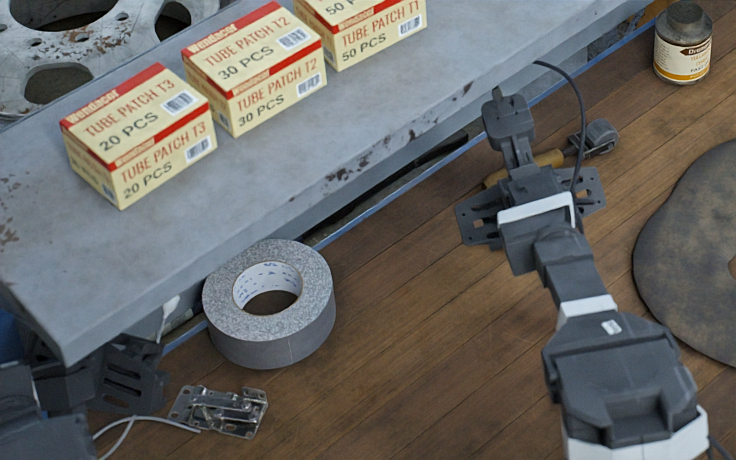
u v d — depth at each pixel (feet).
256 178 4.468
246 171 4.490
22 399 4.200
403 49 4.881
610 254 5.998
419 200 6.238
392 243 6.067
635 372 3.761
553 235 4.402
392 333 5.734
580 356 3.828
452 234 6.095
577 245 4.364
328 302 5.661
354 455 5.344
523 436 5.384
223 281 5.733
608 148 6.367
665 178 6.299
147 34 9.859
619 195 6.233
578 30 5.054
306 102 4.706
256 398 5.489
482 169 6.361
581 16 5.026
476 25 4.962
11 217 4.379
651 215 6.147
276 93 4.623
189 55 4.590
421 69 4.807
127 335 5.028
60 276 4.209
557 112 6.608
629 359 3.805
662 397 3.664
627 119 6.566
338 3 4.757
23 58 9.662
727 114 6.575
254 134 4.606
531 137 5.049
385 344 5.697
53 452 3.547
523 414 5.452
